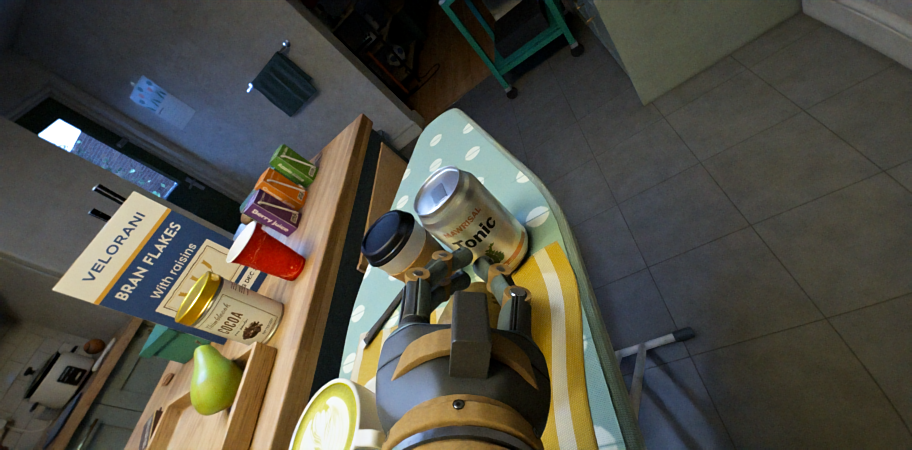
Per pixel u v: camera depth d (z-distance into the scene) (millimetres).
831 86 1109
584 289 313
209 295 540
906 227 839
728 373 914
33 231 1603
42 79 2509
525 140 2006
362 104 2827
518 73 2460
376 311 495
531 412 139
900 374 731
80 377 1681
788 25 1314
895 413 708
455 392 130
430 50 4087
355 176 821
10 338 1858
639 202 1337
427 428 117
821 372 809
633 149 1483
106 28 2387
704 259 1089
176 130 2939
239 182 3344
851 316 824
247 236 655
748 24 1338
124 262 631
